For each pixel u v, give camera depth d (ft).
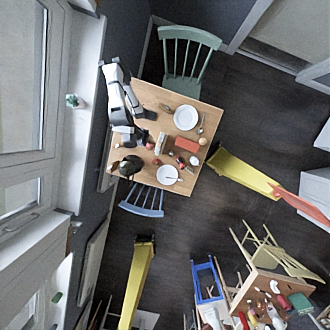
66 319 4.991
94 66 2.440
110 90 1.495
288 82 4.952
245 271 7.664
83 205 3.641
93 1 2.037
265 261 5.481
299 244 7.125
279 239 7.023
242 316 4.787
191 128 3.016
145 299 8.293
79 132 2.771
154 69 4.810
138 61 4.311
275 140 5.554
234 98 5.095
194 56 4.705
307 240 7.051
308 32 3.440
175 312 8.664
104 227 5.287
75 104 2.399
